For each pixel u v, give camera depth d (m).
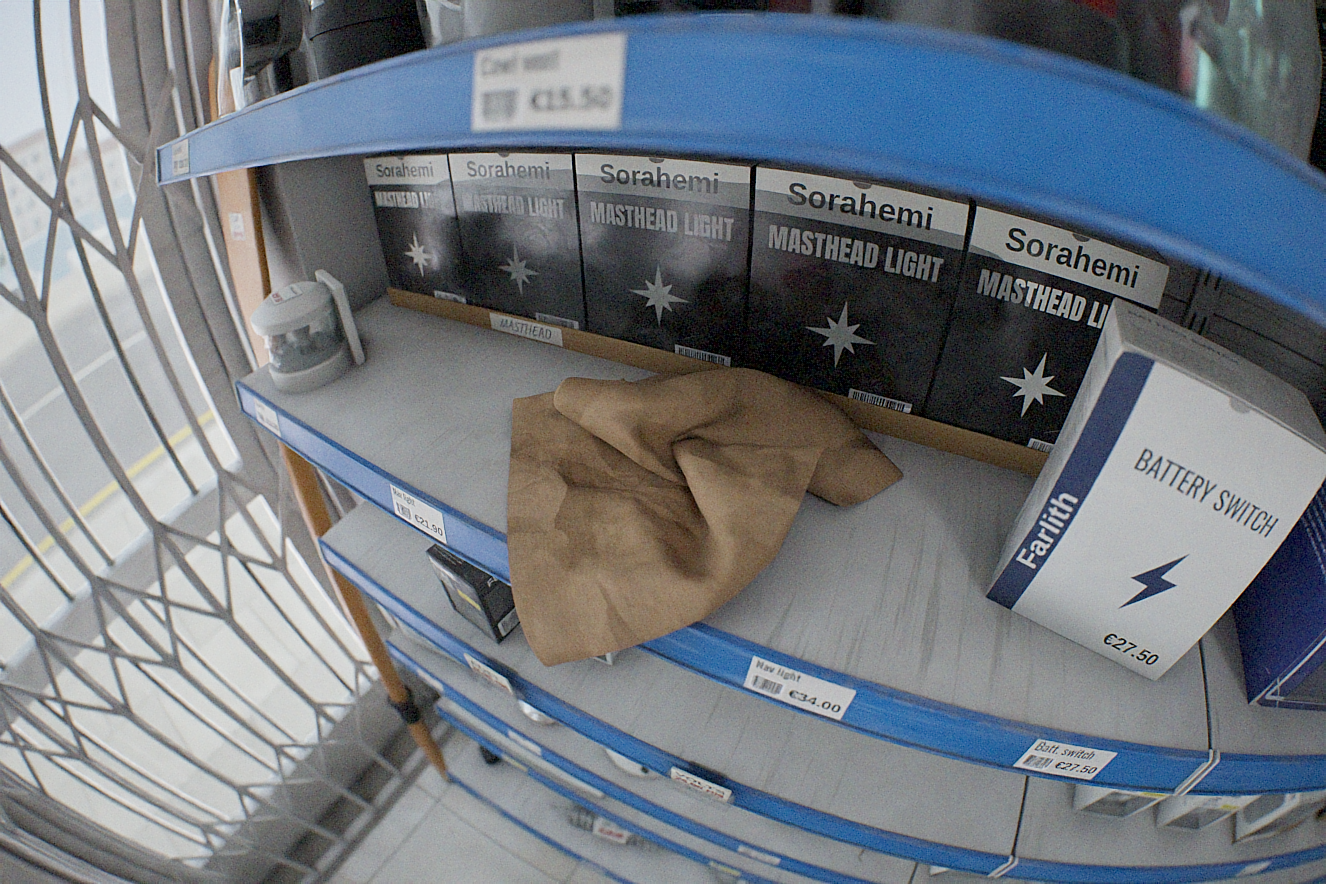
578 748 0.708
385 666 0.958
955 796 0.376
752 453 0.353
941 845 0.335
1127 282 0.265
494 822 1.181
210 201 0.585
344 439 0.443
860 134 0.121
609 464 0.408
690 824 0.600
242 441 0.833
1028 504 0.282
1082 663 0.230
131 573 0.634
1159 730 0.174
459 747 1.376
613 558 0.318
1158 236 0.087
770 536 0.294
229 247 0.584
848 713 0.259
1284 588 0.160
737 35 0.126
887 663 0.259
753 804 0.424
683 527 0.345
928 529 0.338
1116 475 0.198
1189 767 0.149
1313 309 0.061
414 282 0.636
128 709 0.533
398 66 0.185
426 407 0.480
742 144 0.135
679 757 0.456
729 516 0.304
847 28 0.110
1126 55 0.101
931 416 0.399
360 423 0.462
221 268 0.634
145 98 0.498
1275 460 0.125
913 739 0.243
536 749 0.719
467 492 0.388
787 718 0.482
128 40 0.428
